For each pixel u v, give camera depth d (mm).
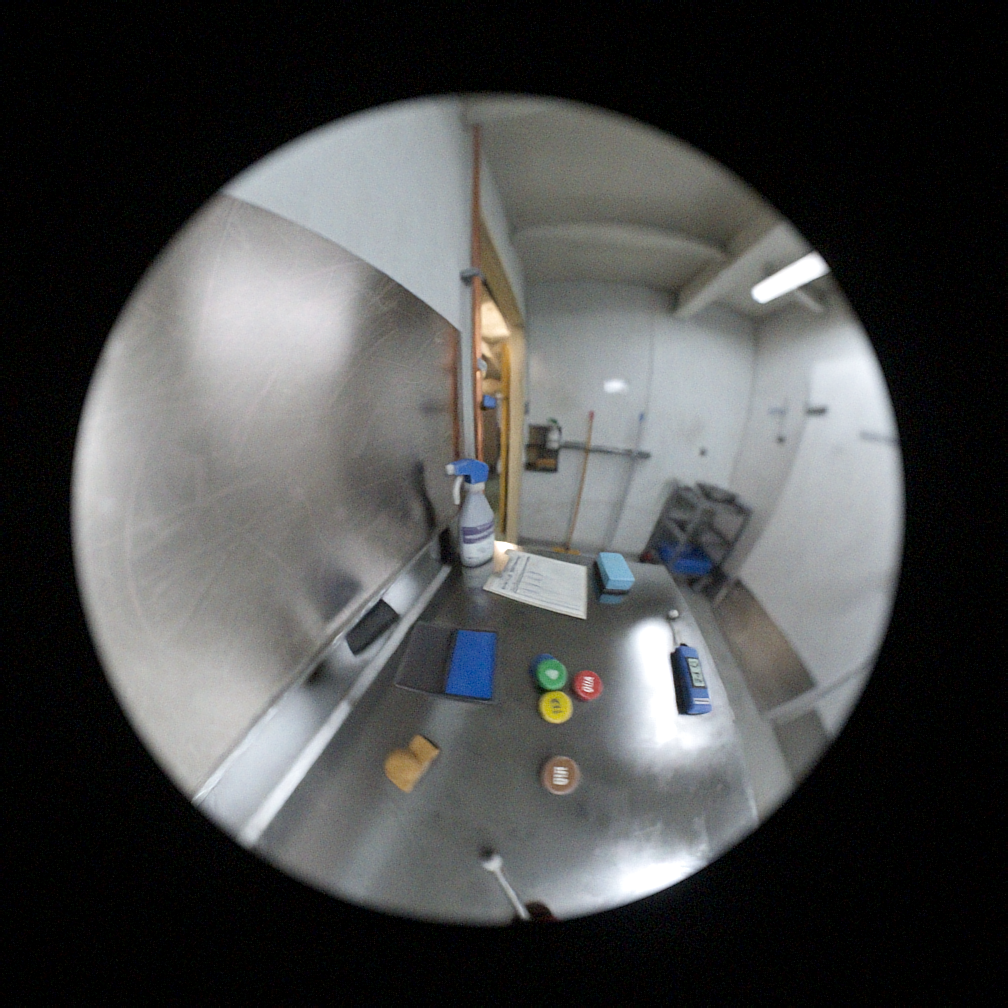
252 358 62
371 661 203
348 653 169
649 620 255
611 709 146
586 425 1279
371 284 122
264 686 74
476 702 177
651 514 1361
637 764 77
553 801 66
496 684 199
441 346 286
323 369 122
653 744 90
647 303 684
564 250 533
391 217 81
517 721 153
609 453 1304
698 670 136
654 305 670
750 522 711
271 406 90
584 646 238
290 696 88
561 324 989
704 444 953
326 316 100
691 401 877
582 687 174
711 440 913
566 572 391
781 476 454
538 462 1470
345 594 187
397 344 196
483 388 3830
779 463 462
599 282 731
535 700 176
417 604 312
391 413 224
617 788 61
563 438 1384
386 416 217
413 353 229
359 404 174
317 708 110
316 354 110
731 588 739
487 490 3488
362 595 213
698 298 395
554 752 115
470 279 272
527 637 265
